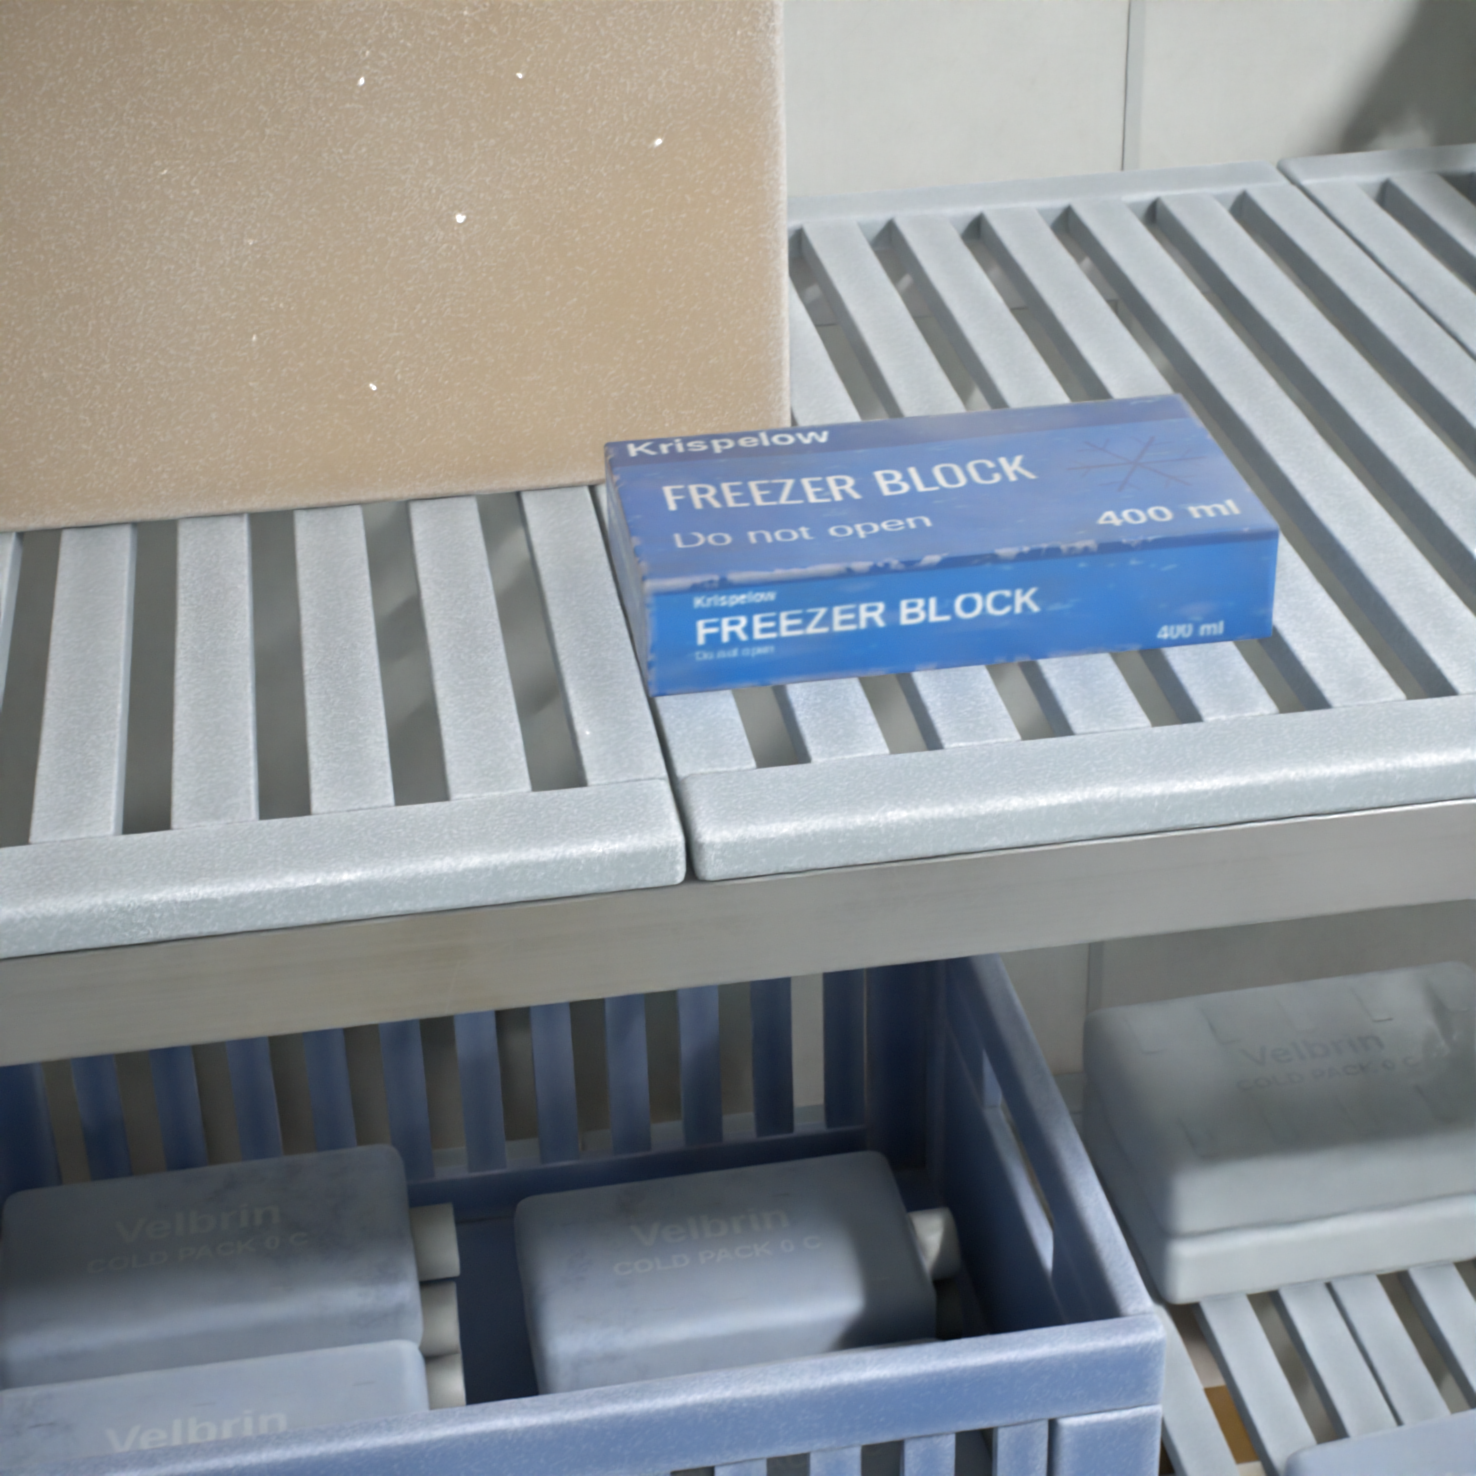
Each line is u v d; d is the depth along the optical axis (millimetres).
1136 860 693
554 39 771
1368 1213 1139
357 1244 1020
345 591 784
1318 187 1052
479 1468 861
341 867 660
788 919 685
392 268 796
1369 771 689
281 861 663
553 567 794
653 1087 1304
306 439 818
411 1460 855
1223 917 706
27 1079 1109
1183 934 1310
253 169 777
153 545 1135
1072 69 1099
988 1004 1041
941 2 1078
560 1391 1028
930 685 729
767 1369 872
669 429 832
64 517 819
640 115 785
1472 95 1131
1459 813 702
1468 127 1138
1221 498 744
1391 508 1218
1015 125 1107
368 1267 1007
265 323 799
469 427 823
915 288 1061
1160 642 740
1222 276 981
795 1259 1055
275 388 809
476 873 663
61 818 683
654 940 682
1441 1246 1149
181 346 799
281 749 1188
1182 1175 1110
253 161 776
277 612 1158
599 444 831
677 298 812
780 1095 1177
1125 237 1011
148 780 1186
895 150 1104
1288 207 1034
